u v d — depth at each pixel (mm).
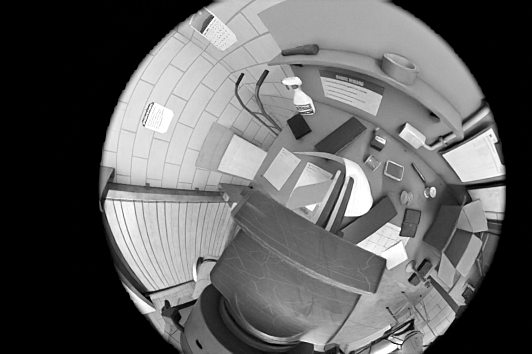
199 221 1133
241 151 1232
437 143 218
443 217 264
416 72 76
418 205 385
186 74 263
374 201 475
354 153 520
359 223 463
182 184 802
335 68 285
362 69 168
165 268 589
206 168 995
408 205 409
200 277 105
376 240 450
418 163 394
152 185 443
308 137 603
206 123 749
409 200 367
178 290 839
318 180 569
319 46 200
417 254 349
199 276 106
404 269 365
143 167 300
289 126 616
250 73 562
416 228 372
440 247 202
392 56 97
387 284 1004
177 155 629
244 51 307
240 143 1165
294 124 607
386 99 284
